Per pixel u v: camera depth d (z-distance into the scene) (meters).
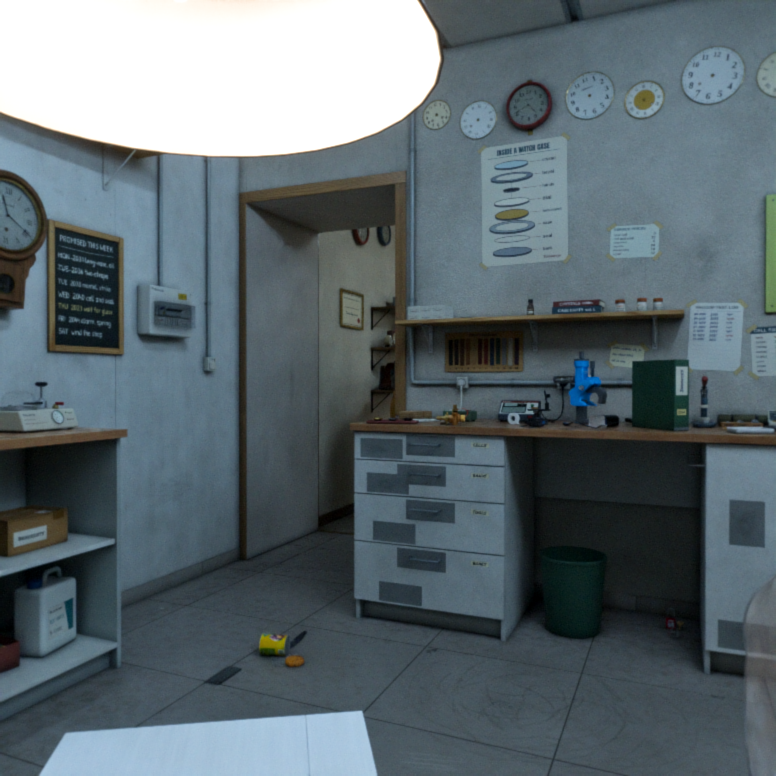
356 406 5.380
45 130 2.730
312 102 0.242
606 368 3.117
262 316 4.072
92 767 1.018
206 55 0.242
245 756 1.048
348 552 4.112
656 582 3.038
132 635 2.770
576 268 3.167
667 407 2.550
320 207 4.008
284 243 4.295
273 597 3.258
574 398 2.969
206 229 3.662
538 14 3.096
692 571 2.977
